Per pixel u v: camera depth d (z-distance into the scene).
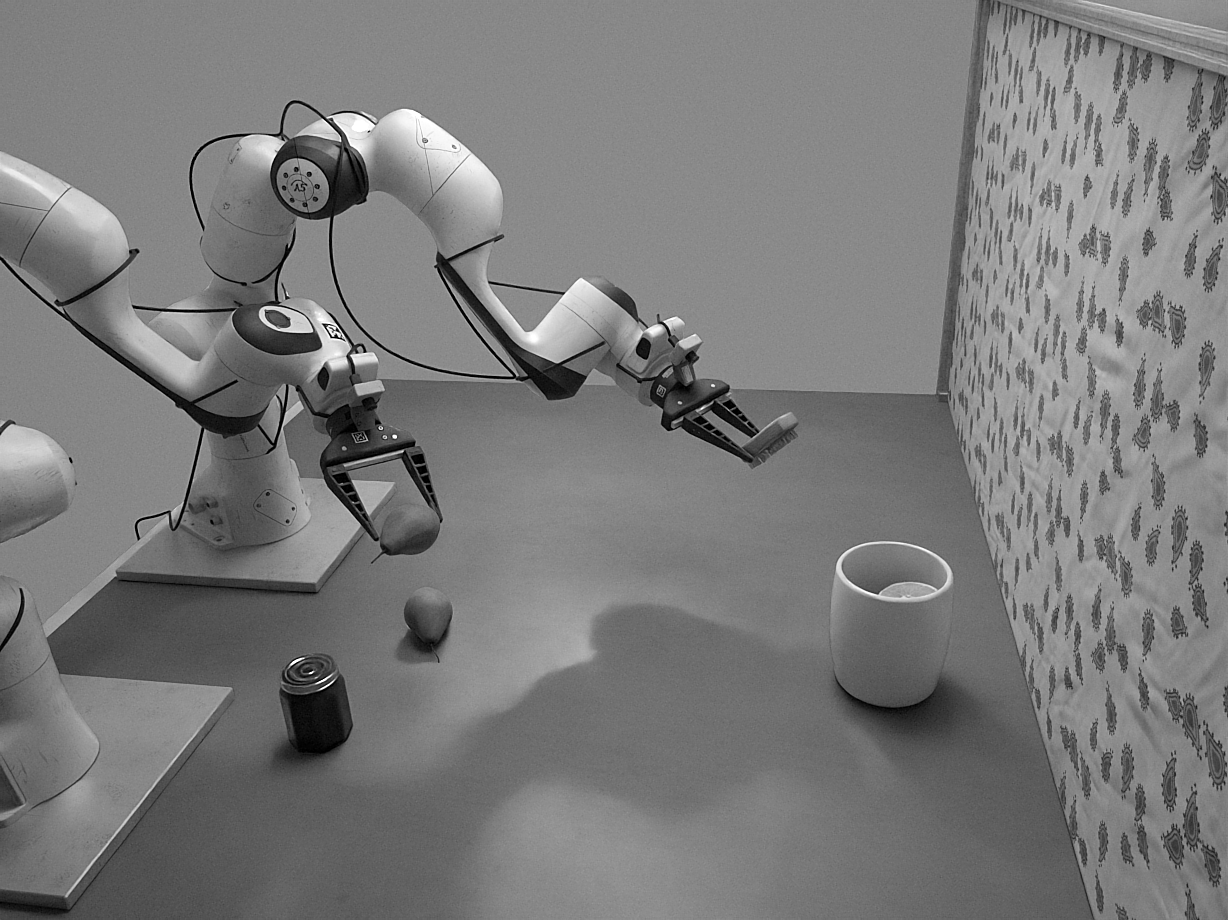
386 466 1.888
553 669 1.331
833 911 0.983
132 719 1.249
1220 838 0.694
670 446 1.917
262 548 1.603
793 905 0.991
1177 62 0.834
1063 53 1.218
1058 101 1.231
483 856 1.059
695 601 1.457
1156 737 0.819
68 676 1.331
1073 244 1.132
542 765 1.174
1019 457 1.363
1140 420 0.886
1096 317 1.031
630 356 1.428
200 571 1.549
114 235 1.193
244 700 1.301
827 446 1.890
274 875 1.049
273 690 1.316
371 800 1.137
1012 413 1.420
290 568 1.546
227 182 1.365
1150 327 0.870
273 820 1.116
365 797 1.141
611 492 1.762
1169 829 0.785
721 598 1.461
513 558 1.581
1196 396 0.763
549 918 0.988
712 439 1.374
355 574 1.558
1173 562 0.796
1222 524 0.708
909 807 1.097
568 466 1.858
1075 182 1.136
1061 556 1.129
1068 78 1.188
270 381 1.276
